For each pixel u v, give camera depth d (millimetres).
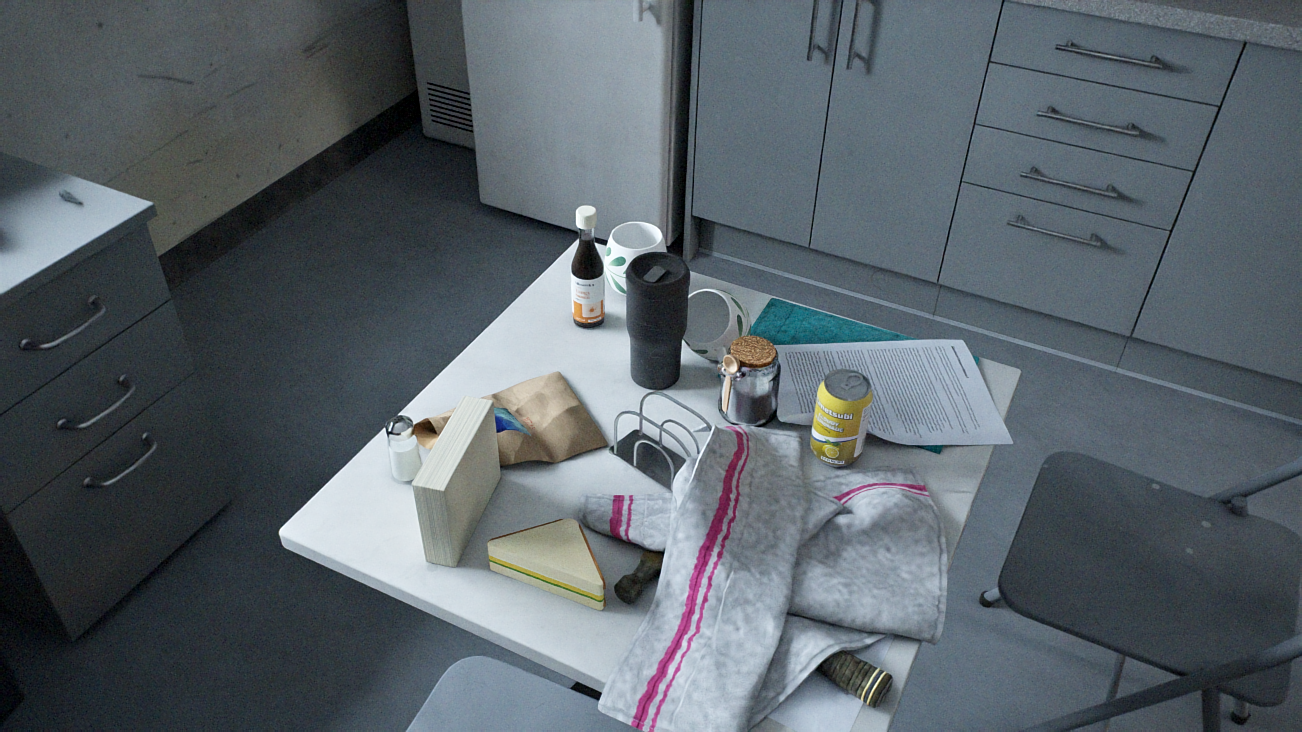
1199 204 2266
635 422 1394
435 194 3240
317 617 2053
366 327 2739
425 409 1407
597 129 2778
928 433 1379
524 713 1389
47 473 1801
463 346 2686
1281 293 2294
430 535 1179
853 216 2660
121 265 1806
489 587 1186
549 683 1423
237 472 2342
